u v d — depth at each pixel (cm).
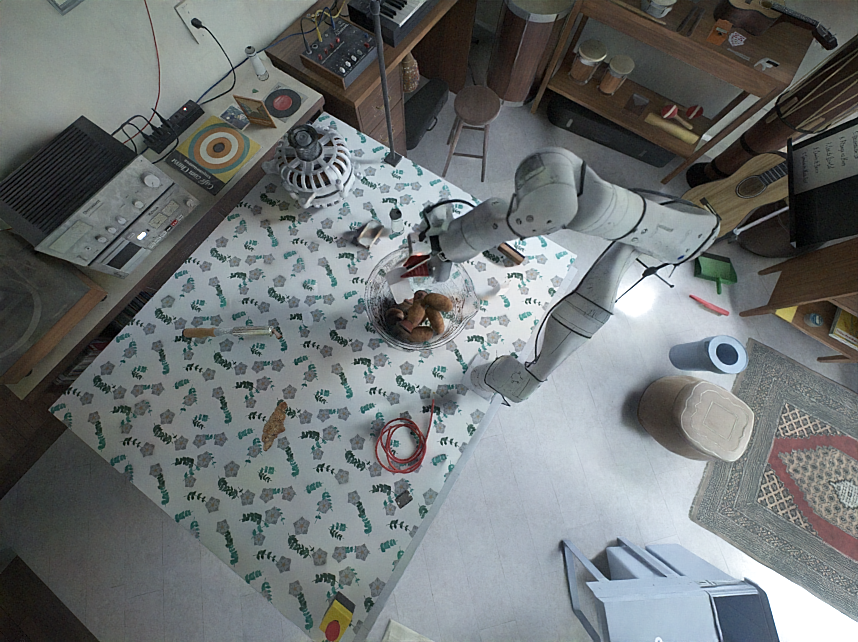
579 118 199.2
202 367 95.0
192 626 141.8
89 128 90.1
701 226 40.6
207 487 86.8
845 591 145.5
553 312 57.4
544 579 146.8
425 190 110.9
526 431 163.2
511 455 160.3
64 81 92.6
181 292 101.0
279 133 120.7
